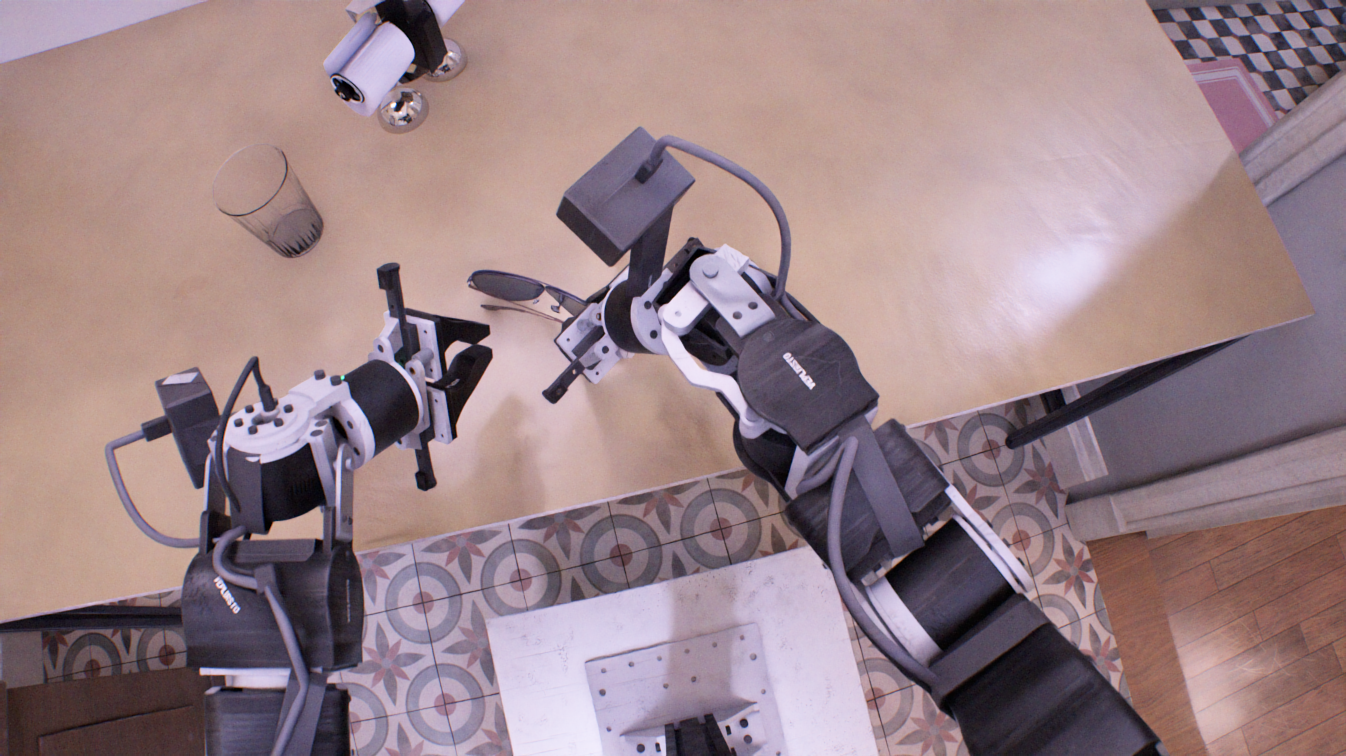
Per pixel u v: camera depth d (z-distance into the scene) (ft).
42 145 2.290
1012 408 4.737
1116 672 4.213
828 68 2.418
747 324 1.268
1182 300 2.197
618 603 2.834
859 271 2.182
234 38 2.438
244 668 1.090
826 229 2.221
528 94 2.351
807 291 2.156
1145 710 4.135
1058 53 2.502
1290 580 4.397
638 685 2.710
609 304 1.649
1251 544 4.475
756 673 2.734
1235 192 2.349
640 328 1.539
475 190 2.234
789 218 2.229
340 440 1.437
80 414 1.981
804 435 1.166
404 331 1.500
